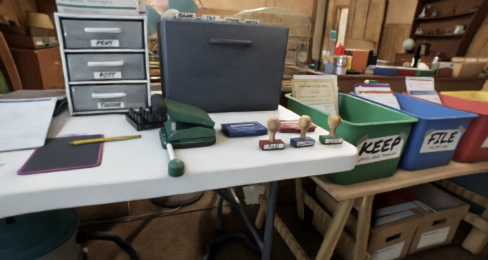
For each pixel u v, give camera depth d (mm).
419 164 956
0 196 393
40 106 702
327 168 594
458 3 3957
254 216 1548
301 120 605
